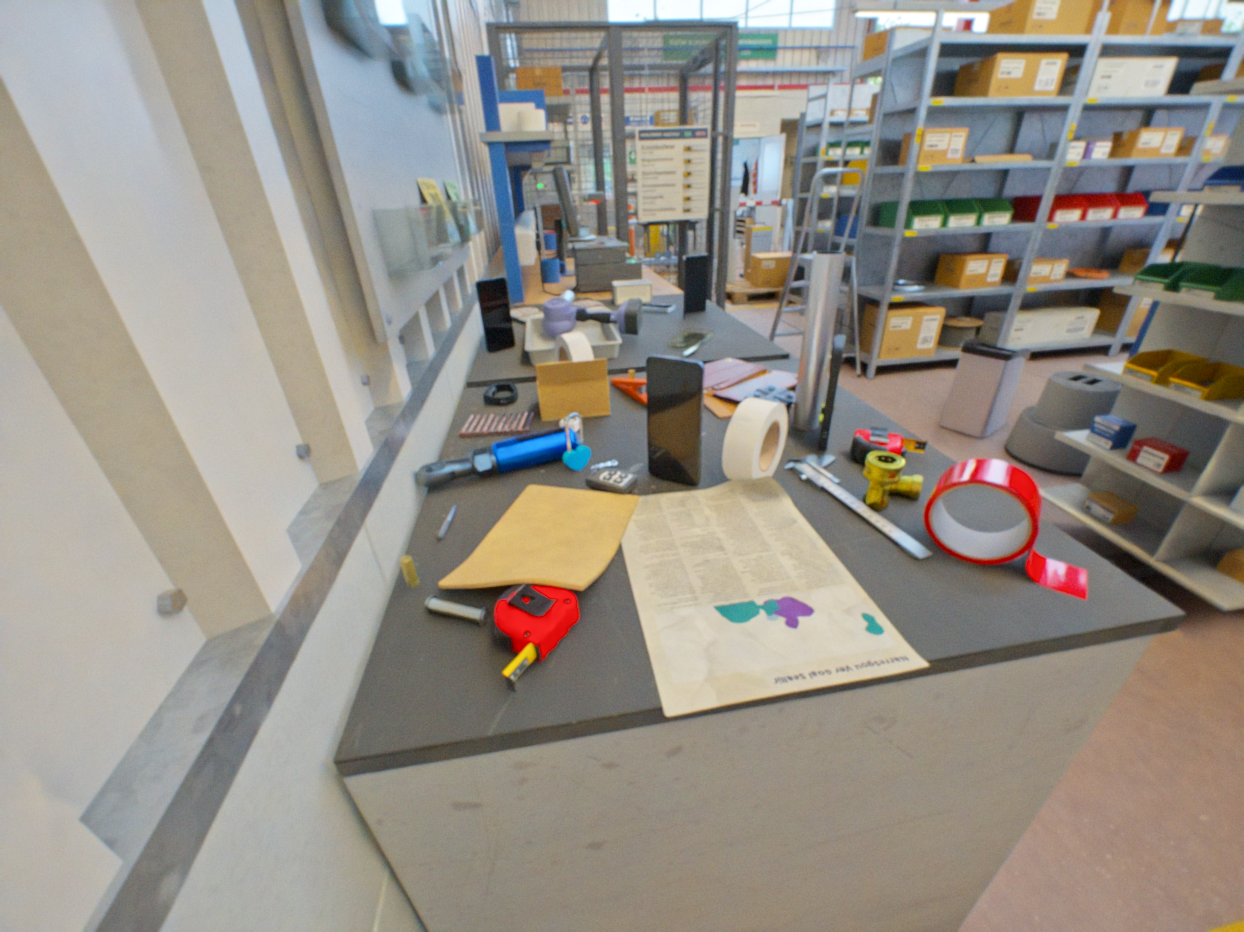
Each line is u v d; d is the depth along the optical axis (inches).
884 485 22.62
